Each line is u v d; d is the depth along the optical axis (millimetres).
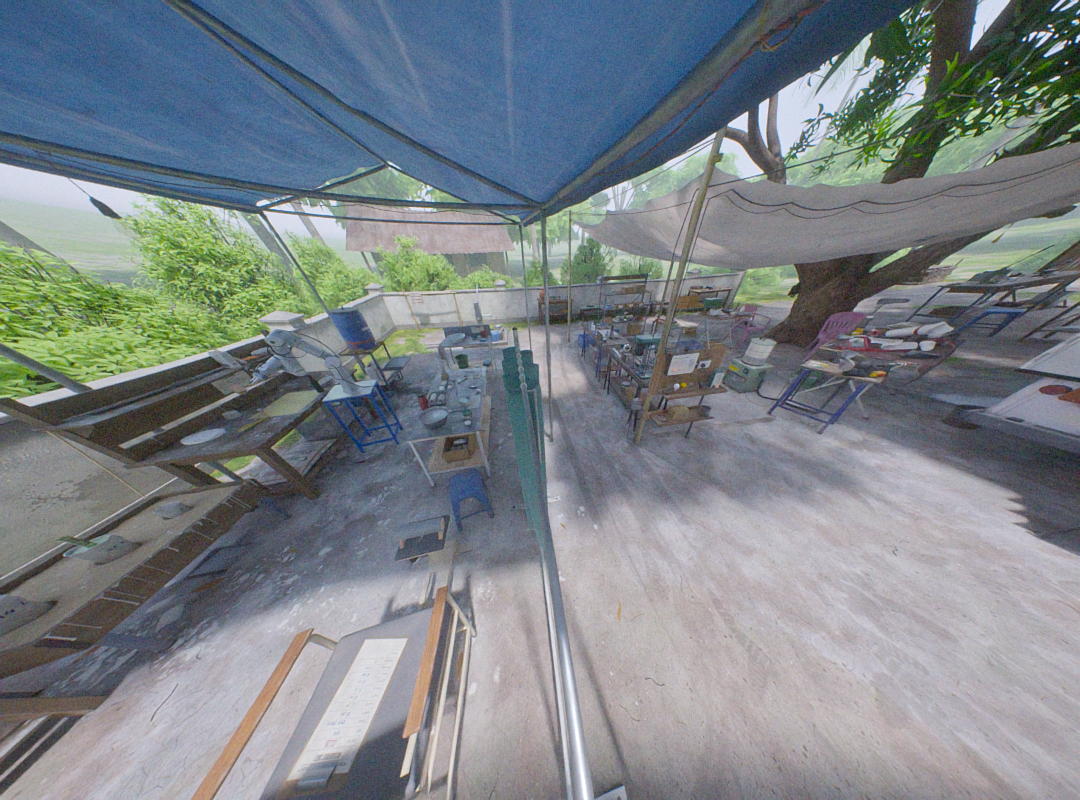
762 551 2183
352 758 1081
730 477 2808
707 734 1474
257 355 2832
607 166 765
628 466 2953
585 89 614
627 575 2020
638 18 443
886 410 3811
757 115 4843
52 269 3983
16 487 2279
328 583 2067
